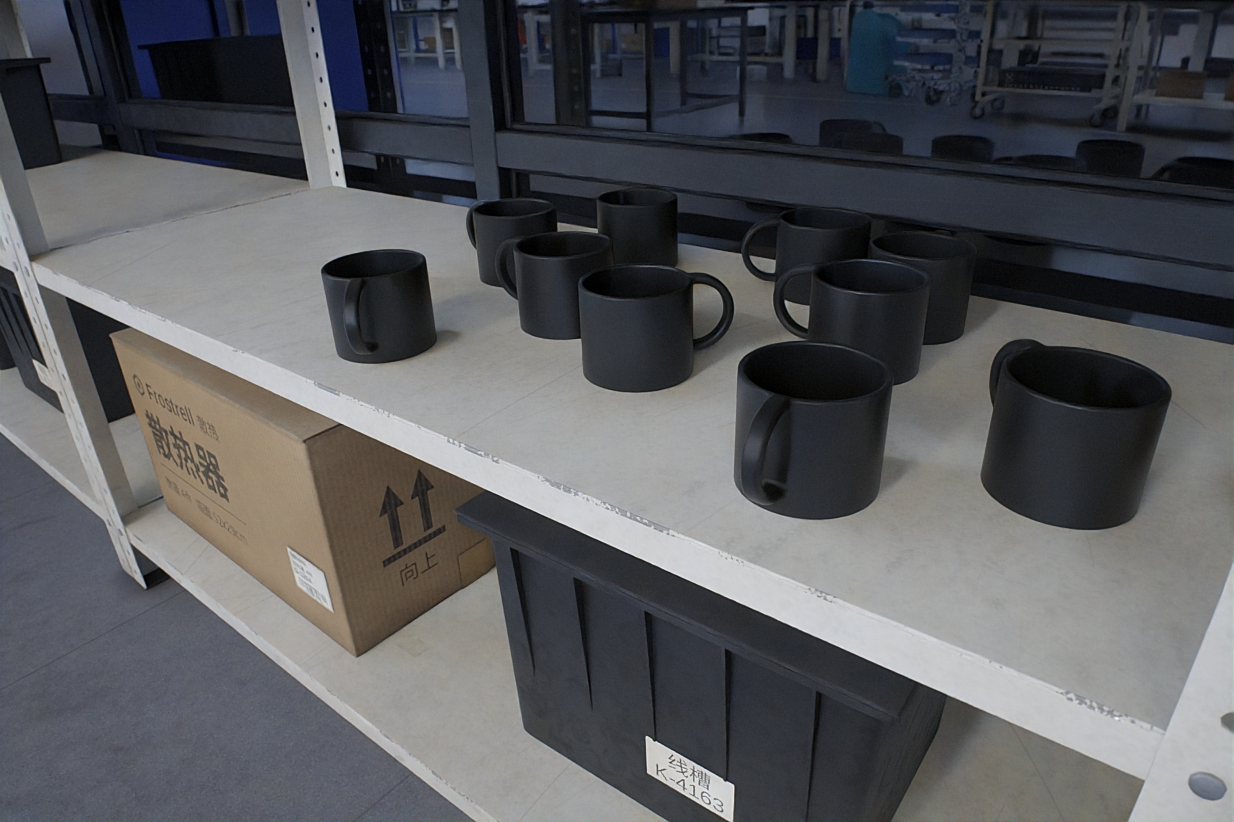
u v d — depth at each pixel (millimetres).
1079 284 2076
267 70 4994
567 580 694
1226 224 667
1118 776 778
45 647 1164
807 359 510
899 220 867
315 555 924
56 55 5097
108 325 1493
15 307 1505
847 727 561
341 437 862
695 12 3089
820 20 2282
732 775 664
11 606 1248
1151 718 328
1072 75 1909
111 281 938
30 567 1339
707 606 605
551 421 584
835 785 592
